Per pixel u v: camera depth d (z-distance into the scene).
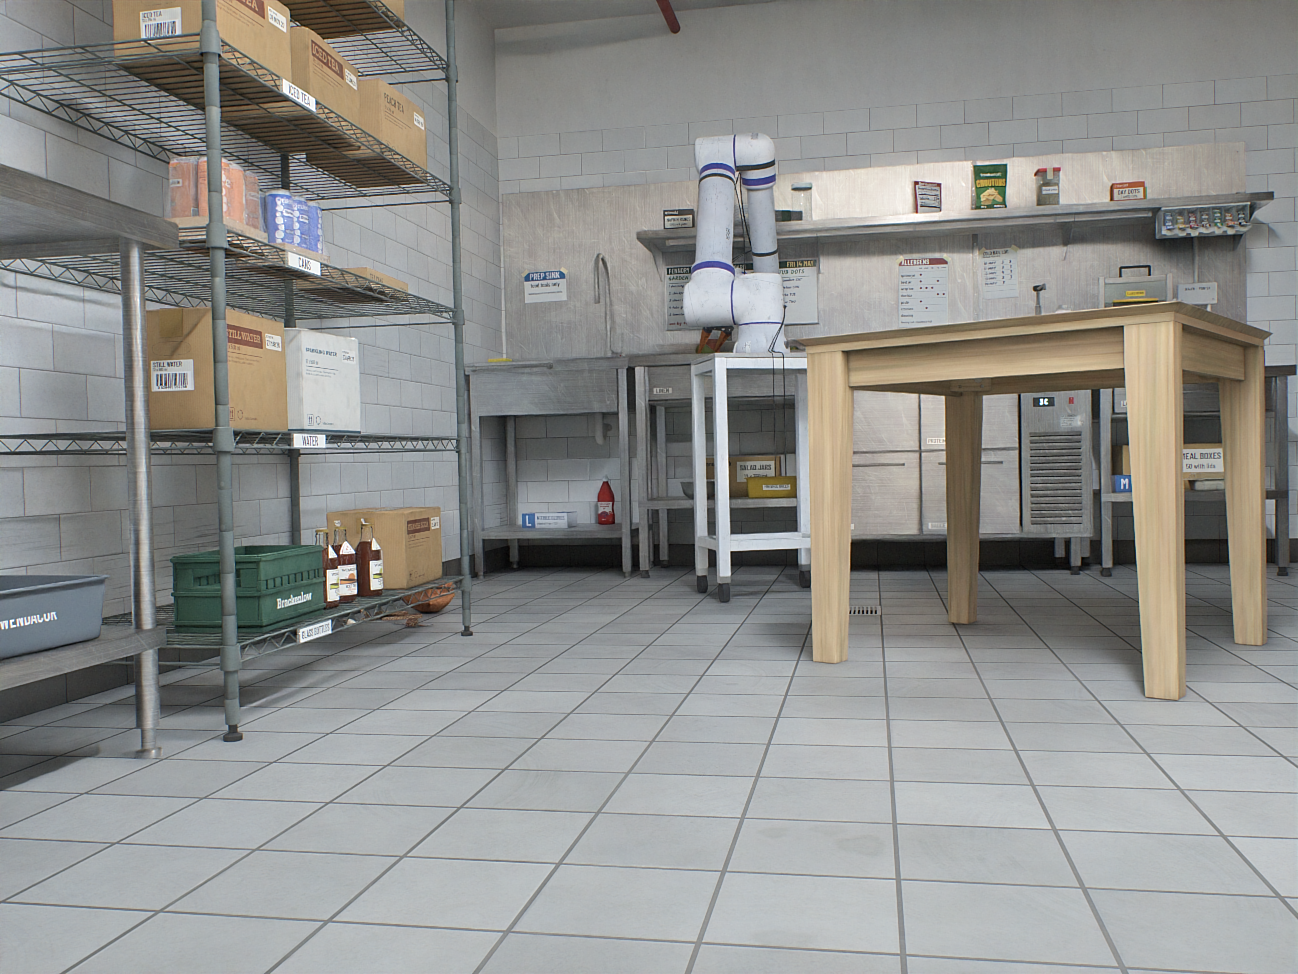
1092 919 1.175
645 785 1.698
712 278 3.980
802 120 5.034
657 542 5.213
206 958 1.131
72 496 2.439
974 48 4.887
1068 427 4.364
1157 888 1.254
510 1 4.973
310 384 2.540
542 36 5.247
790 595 3.990
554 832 1.492
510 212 5.295
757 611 3.594
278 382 2.378
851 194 4.997
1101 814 1.513
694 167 5.131
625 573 4.701
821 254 5.026
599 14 5.141
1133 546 4.821
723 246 4.043
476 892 1.289
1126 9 4.766
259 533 3.181
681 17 5.122
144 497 1.918
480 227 5.049
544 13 5.114
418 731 2.077
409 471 4.222
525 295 5.290
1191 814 1.504
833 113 5.007
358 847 1.451
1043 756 1.807
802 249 5.045
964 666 2.586
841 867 1.341
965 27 4.891
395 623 3.487
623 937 1.158
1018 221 4.595
